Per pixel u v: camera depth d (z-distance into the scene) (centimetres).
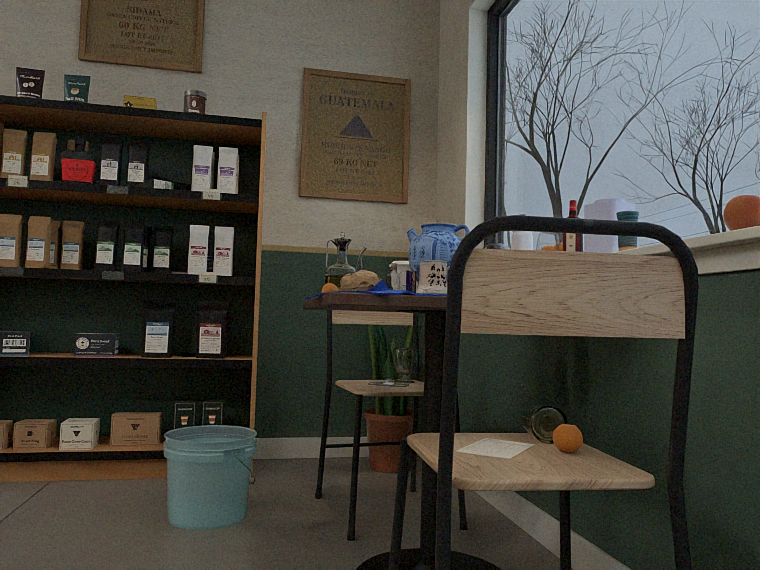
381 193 309.9
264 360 294.3
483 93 276.2
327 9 310.6
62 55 282.7
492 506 225.0
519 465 97.5
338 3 311.9
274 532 191.4
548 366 189.8
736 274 117.0
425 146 317.5
